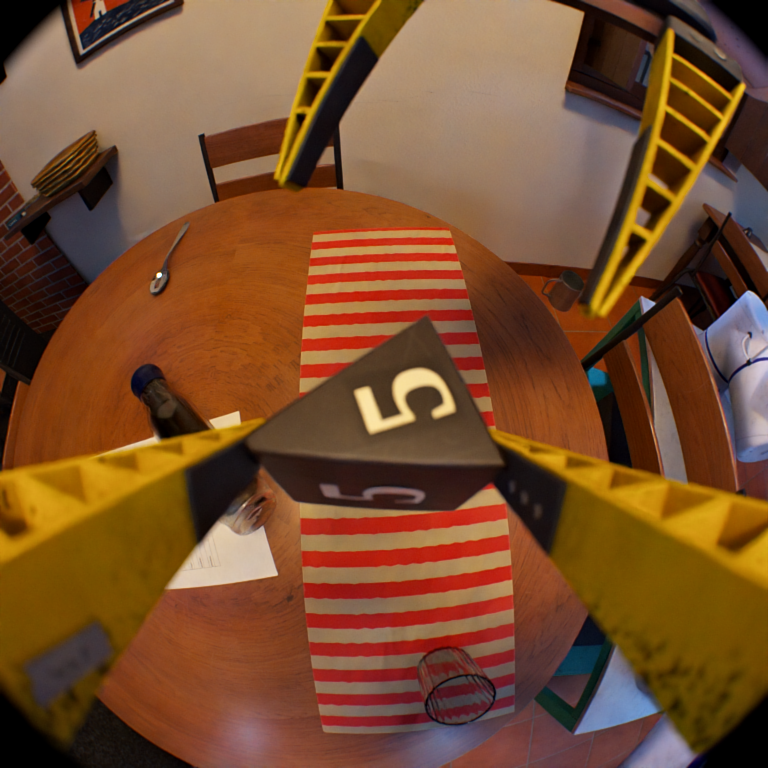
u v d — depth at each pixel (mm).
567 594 309
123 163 698
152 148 696
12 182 446
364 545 342
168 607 288
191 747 175
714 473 303
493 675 268
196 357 435
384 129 821
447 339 450
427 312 468
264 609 303
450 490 88
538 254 1361
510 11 405
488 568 330
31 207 536
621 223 53
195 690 235
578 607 300
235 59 513
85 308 482
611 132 726
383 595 317
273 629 293
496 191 1053
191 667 252
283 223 551
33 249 792
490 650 284
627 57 315
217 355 436
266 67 565
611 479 52
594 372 1033
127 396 406
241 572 320
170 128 656
